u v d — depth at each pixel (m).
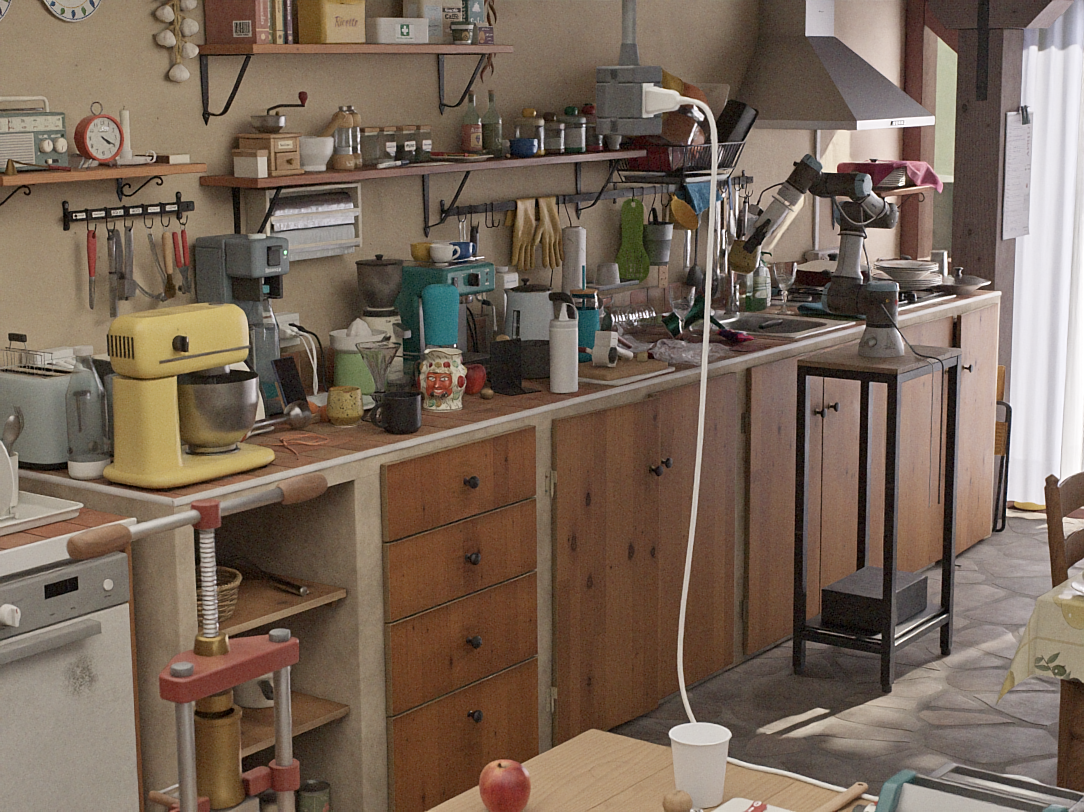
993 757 4.760
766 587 5.554
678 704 5.172
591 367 5.001
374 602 4.147
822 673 5.423
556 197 5.656
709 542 5.259
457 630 4.367
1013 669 3.508
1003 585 6.314
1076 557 3.995
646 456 4.909
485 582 4.435
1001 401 6.959
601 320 5.465
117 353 3.691
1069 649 3.470
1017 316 7.216
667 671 5.147
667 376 5.029
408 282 4.928
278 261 4.442
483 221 5.440
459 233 5.277
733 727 4.990
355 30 4.719
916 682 5.337
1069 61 6.979
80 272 4.269
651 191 6.071
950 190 7.873
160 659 3.728
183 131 4.477
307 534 4.166
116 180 4.328
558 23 5.637
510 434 4.455
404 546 4.180
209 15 4.469
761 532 5.495
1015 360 7.244
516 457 4.484
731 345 5.528
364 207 5.022
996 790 2.077
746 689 5.296
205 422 3.802
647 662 5.016
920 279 6.478
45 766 3.541
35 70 4.112
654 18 6.049
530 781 2.396
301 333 4.705
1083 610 3.447
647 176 5.991
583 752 2.615
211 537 1.888
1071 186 7.045
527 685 4.617
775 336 5.709
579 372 4.951
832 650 5.639
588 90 5.796
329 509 4.113
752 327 6.149
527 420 4.539
